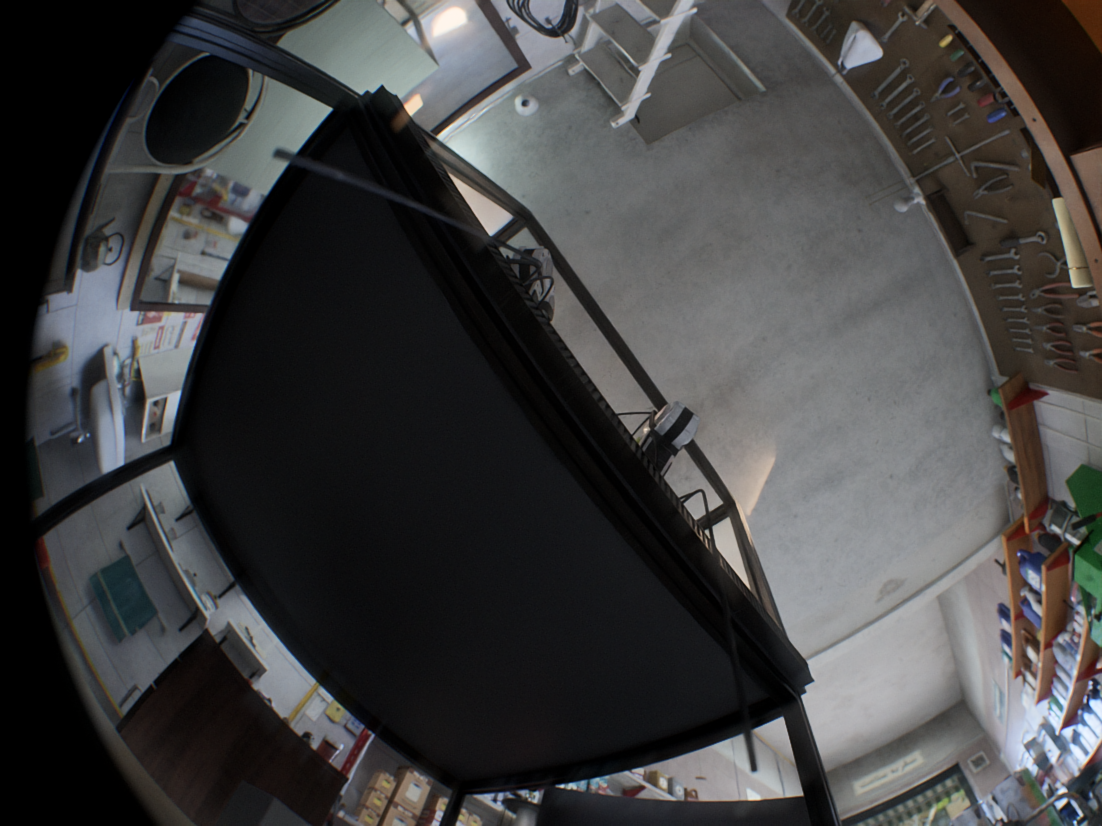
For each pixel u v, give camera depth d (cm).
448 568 52.7
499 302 41.2
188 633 58.0
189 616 62.5
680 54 142.3
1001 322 133.9
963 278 146.9
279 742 44.3
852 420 170.6
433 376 45.1
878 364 163.9
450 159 61.1
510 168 137.8
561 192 142.2
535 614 54.9
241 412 45.0
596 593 53.8
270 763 37.1
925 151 112.0
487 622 55.5
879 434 172.6
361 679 62.0
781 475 176.9
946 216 123.1
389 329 43.2
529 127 132.6
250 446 46.8
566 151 137.0
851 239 149.1
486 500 49.7
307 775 44.8
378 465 48.2
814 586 194.2
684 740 61.3
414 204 19.0
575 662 57.7
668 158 139.4
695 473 175.8
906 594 215.8
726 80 145.7
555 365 43.3
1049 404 128.8
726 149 138.5
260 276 38.9
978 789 371.0
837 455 174.9
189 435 45.5
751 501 180.0
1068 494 136.6
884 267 152.2
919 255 150.2
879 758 561.1
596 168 139.8
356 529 51.1
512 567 52.6
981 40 27.5
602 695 60.1
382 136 34.3
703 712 61.7
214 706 32.0
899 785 481.2
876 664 505.0
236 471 48.1
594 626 55.5
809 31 106.2
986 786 365.3
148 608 39.8
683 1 70.6
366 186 14.2
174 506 74.6
